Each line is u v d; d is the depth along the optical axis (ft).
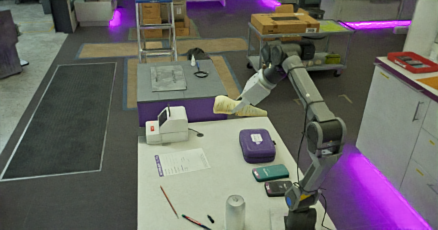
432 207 7.359
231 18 23.173
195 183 4.519
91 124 11.525
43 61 16.195
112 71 15.313
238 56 17.127
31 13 23.500
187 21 20.016
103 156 10.046
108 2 20.594
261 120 5.907
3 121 11.608
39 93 13.398
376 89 8.898
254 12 24.640
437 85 7.363
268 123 5.826
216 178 4.609
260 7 25.951
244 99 3.902
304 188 3.409
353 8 21.121
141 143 5.275
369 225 7.960
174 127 5.190
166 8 20.760
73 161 9.819
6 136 10.851
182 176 4.634
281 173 4.617
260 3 27.081
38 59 16.399
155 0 12.776
